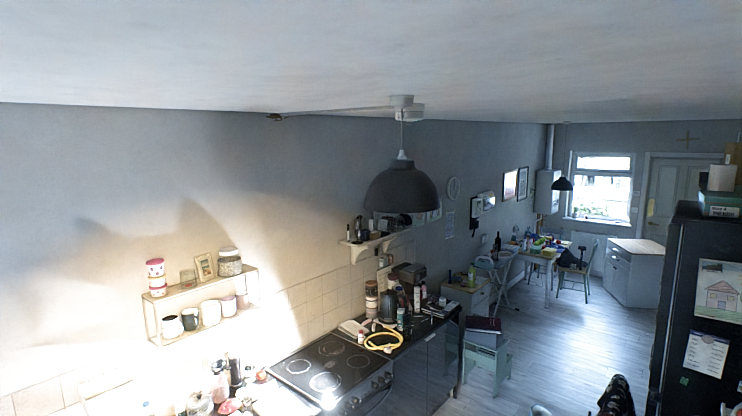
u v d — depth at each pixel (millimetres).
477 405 3485
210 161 2136
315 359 2614
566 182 5321
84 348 1773
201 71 830
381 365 2537
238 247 2327
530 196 6405
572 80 1051
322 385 2343
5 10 419
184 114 2002
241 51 637
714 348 1910
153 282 1879
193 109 2021
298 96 1398
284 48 618
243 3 405
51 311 1665
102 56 664
